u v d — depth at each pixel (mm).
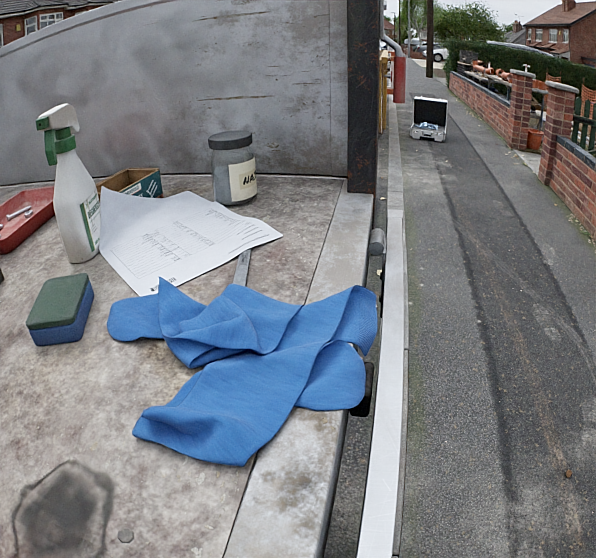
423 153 4240
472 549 948
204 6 639
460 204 3053
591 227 2622
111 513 234
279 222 623
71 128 489
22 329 408
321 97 709
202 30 667
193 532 230
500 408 1414
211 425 289
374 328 424
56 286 428
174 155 817
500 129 5247
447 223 2766
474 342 1744
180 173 849
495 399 1455
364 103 630
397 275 538
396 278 532
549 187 3486
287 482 267
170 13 652
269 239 569
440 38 14244
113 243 580
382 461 307
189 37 677
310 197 704
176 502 250
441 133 4641
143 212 670
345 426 393
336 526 1067
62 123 453
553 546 889
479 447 1275
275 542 226
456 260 2346
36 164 882
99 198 624
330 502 292
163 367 368
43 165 880
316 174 804
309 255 537
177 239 582
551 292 2039
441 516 1065
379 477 294
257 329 393
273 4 625
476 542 966
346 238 573
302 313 412
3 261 554
